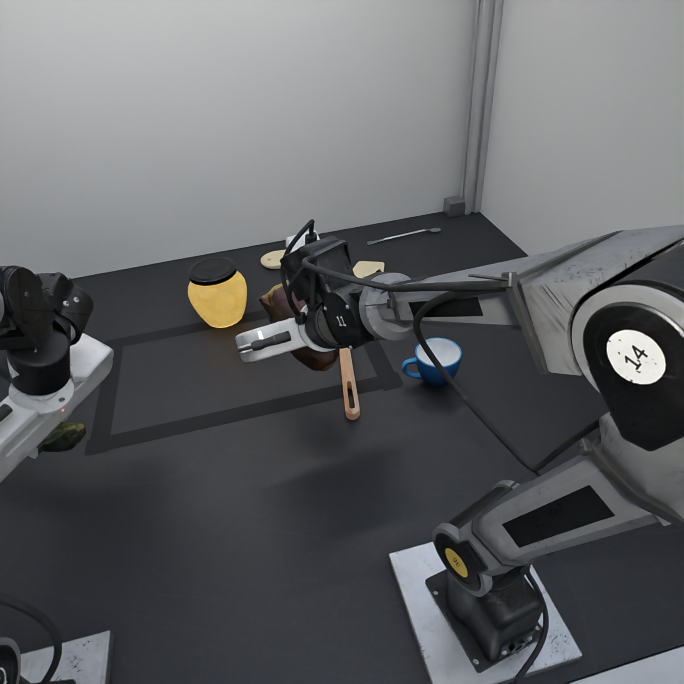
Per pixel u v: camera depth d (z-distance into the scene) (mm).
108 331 955
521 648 463
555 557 558
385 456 682
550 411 721
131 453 720
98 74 904
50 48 866
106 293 1062
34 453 609
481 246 1094
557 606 519
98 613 549
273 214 1141
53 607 558
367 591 545
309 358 672
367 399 766
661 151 675
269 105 1001
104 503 658
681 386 189
